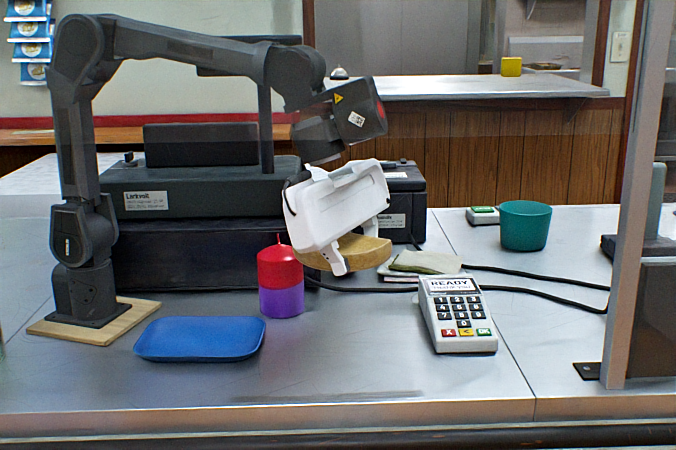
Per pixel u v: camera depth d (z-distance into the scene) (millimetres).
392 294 1081
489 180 2770
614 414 799
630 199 728
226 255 1076
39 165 2302
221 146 1164
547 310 1015
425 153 2726
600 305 1029
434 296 958
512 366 858
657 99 695
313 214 777
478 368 854
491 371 847
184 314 1020
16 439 784
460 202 2796
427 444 772
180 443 770
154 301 1047
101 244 957
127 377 845
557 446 777
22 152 2651
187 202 1099
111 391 815
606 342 797
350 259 844
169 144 1161
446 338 881
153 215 1104
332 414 787
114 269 1078
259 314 1016
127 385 827
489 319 913
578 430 782
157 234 1062
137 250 1069
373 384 821
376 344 920
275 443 770
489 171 2758
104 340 924
